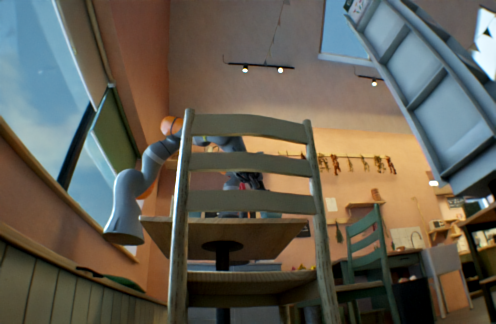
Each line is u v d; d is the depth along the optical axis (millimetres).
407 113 741
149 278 2717
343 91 4075
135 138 2716
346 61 3903
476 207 1596
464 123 533
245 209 569
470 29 3678
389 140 4326
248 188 3519
